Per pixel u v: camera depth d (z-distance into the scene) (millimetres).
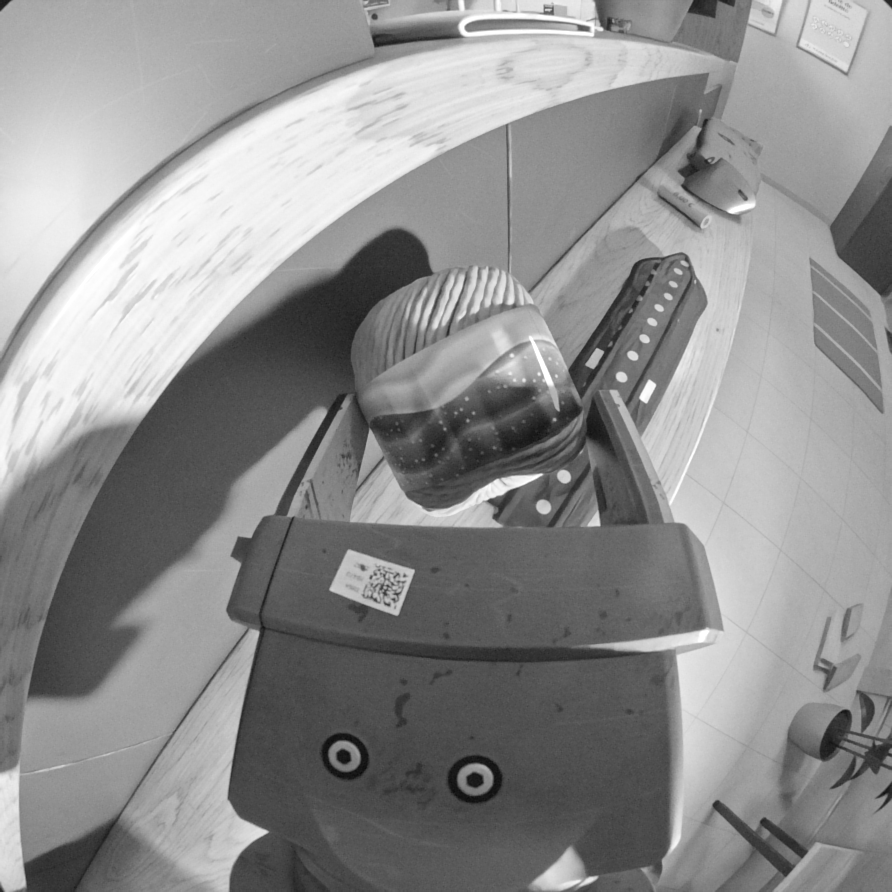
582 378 235
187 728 184
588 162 220
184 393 95
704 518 811
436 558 58
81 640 83
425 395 99
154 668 137
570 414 101
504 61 68
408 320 100
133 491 92
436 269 170
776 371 924
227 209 52
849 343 893
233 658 207
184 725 185
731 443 869
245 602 54
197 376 96
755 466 828
